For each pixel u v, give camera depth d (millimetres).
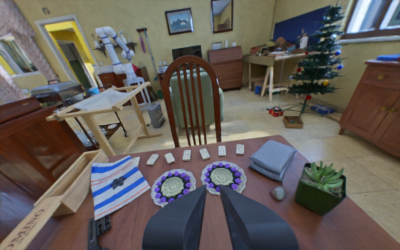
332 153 1320
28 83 3630
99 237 280
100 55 3352
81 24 3020
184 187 355
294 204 286
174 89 1582
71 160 1182
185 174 389
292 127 1756
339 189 239
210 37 3245
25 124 896
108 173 438
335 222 250
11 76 3586
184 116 799
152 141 1940
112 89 1560
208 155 441
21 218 825
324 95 2116
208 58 3375
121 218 308
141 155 501
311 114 2010
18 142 856
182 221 64
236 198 91
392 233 765
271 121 1987
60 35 5246
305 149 1413
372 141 1238
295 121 1806
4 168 778
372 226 238
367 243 220
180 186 358
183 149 499
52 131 1061
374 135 1203
